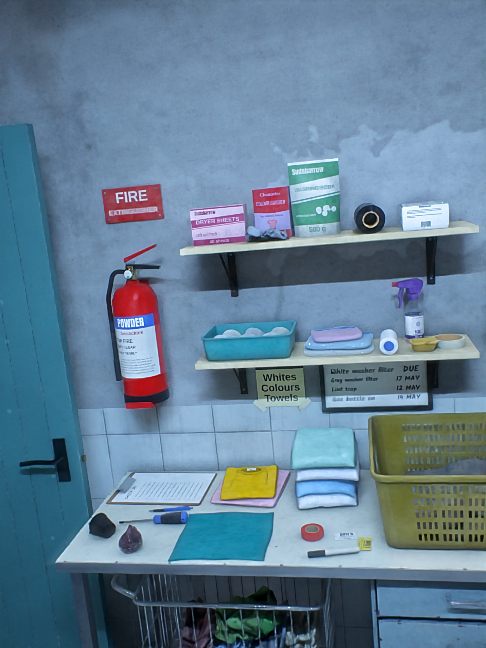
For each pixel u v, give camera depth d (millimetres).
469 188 1862
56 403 2013
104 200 2058
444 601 1593
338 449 1869
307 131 1906
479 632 1595
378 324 1998
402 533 1615
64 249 2127
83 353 2200
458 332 1960
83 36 1960
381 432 1977
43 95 2022
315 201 1803
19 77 2023
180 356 2140
